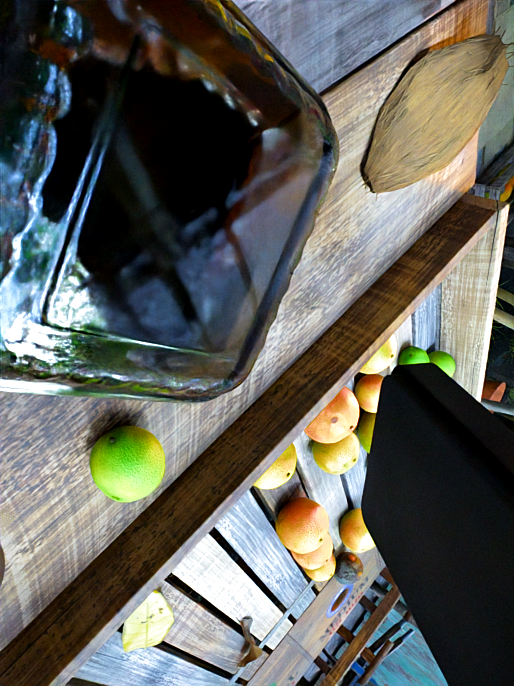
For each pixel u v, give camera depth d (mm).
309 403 432
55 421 299
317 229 404
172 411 371
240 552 606
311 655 1059
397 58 385
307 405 431
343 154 387
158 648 564
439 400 58
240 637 725
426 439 58
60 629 351
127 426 321
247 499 562
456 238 531
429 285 496
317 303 450
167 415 369
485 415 55
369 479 76
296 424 421
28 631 356
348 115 372
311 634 987
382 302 494
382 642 2787
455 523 53
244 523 581
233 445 423
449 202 557
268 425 428
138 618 494
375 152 397
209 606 935
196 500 396
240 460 411
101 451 303
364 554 1012
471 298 671
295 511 601
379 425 71
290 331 438
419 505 61
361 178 418
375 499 74
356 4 328
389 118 396
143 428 356
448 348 784
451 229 544
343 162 391
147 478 306
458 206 570
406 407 62
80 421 312
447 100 419
